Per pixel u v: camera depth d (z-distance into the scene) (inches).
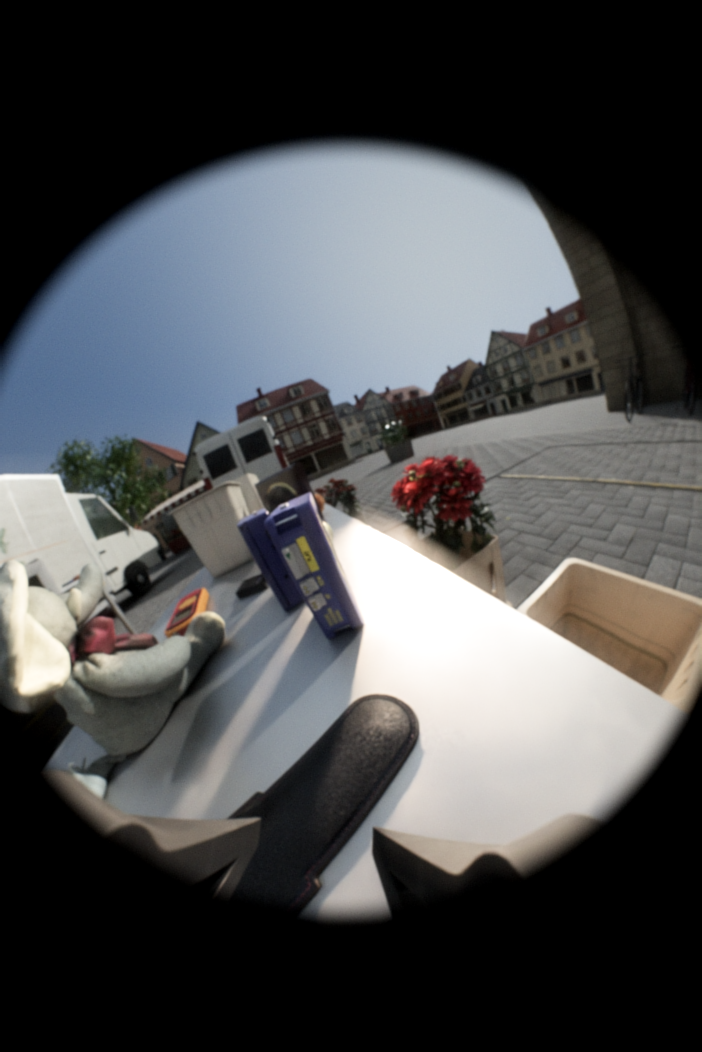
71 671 3.71
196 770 3.83
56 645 3.30
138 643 6.78
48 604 3.72
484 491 72.11
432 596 8.35
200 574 27.92
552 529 36.22
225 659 8.90
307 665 7.30
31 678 2.23
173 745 4.67
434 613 7.46
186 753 4.38
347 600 7.84
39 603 3.44
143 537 159.91
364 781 3.01
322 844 1.99
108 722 3.81
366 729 4.12
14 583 2.37
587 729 2.12
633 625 7.68
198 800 2.99
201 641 8.98
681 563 13.23
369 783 2.97
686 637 4.39
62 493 80.90
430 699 4.58
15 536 47.64
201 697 6.79
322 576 7.46
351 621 8.11
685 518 16.51
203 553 21.60
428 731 3.82
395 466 247.23
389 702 4.77
